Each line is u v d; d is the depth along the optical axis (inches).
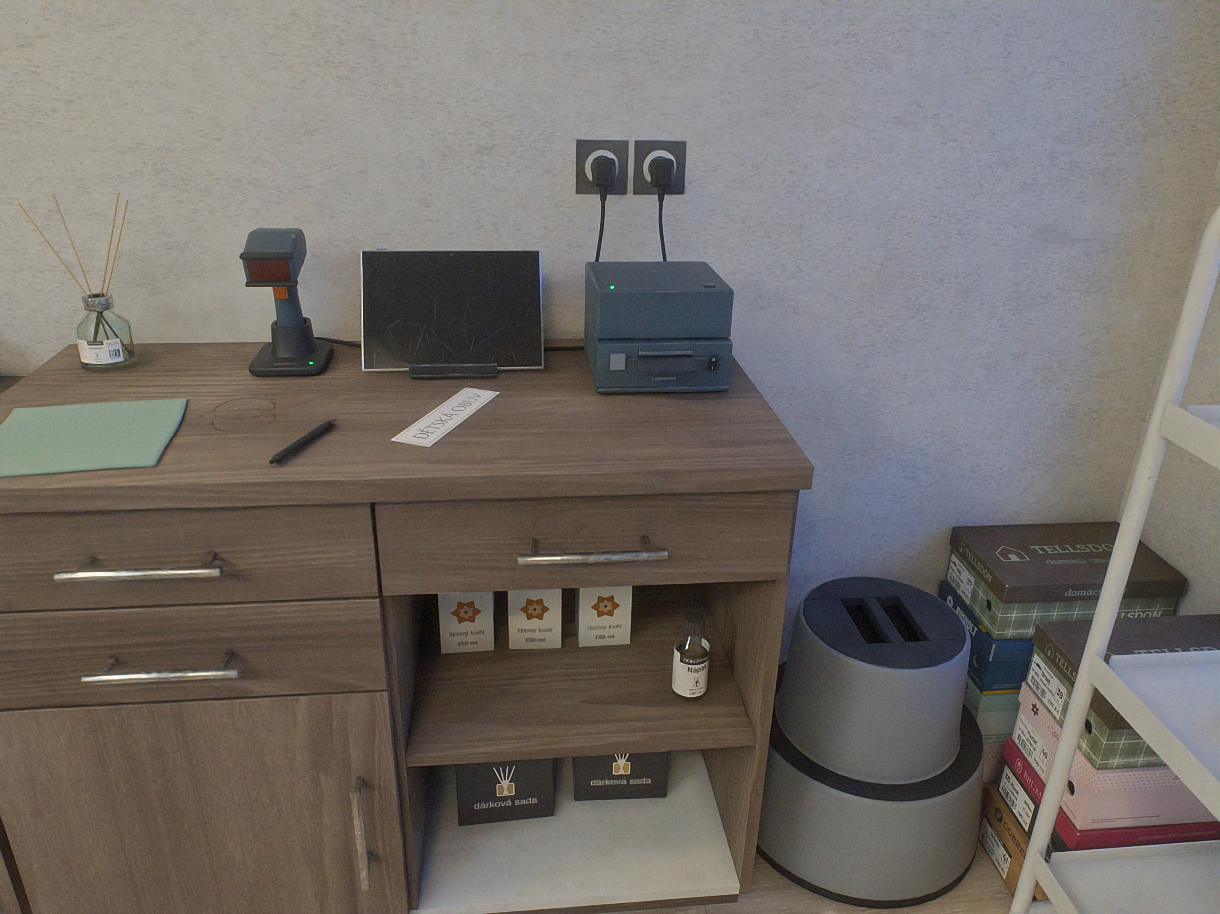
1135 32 53.77
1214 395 58.28
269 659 43.00
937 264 58.28
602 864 54.81
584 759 57.90
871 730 54.85
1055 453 64.98
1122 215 58.28
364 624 42.78
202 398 46.82
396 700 45.66
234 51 49.11
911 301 59.12
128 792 45.26
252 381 49.22
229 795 46.01
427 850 55.46
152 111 49.86
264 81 49.86
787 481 41.20
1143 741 49.24
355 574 41.65
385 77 50.42
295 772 45.87
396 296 50.17
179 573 38.77
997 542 63.93
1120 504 67.38
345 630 42.80
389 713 45.05
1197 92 55.60
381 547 41.23
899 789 55.38
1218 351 57.87
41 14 47.46
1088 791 50.51
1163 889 47.35
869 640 65.04
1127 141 56.37
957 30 52.65
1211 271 35.87
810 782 56.06
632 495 41.53
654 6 50.43
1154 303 61.04
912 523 66.09
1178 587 60.35
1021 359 61.67
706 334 48.11
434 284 50.44
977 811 58.56
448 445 42.20
